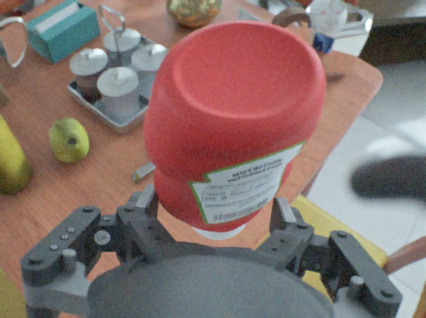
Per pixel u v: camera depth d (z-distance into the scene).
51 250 0.131
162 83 0.128
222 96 0.126
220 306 0.072
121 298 0.082
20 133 0.626
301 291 0.090
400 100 1.739
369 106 1.704
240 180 0.155
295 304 0.081
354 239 0.166
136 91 0.654
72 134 0.540
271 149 0.140
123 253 0.173
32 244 0.515
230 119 0.121
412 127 1.645
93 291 0.116
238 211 0.194
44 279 0.120
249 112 0.124
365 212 1.395
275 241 0.148
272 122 0.122
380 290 0.125
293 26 0.813
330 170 1.498
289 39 0.139
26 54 0.743
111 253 0.515
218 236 0.247
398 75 1.841
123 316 0.074
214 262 0.089
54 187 0.569
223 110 0.123
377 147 1.572
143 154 0.609
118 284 0.091
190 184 0.158
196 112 0.122
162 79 0.128
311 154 0.620
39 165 0.591
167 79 0.127
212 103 0.125
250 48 0.137
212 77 0.129
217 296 0.076
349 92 0.704
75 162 0.596
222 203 0.184
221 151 0.128
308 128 0.148
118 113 0.652
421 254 0.705
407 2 1.469
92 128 0.636
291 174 0.597
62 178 0.579
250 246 0.528
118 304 0.080
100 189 0.571
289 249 0.142
